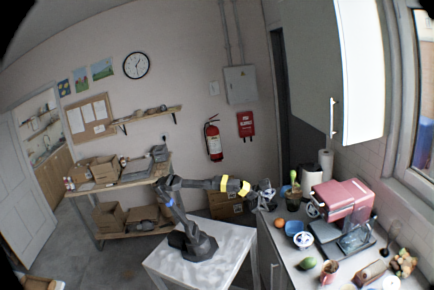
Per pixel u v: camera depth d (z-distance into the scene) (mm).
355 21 640
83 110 2163
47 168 3153
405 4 501
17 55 1542
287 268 914
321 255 935
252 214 2689
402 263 652
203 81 2314
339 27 648
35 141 3391
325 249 930
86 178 2118
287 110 2456
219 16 2057
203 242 1067
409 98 703
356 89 751
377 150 977
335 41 701
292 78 1196
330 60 779
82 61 1962
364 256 842
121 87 2180
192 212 2889
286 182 2837
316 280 810
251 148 2699
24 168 2183
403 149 810
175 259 1071
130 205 2744
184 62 2203
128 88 2200
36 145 3419
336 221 1053
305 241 959
